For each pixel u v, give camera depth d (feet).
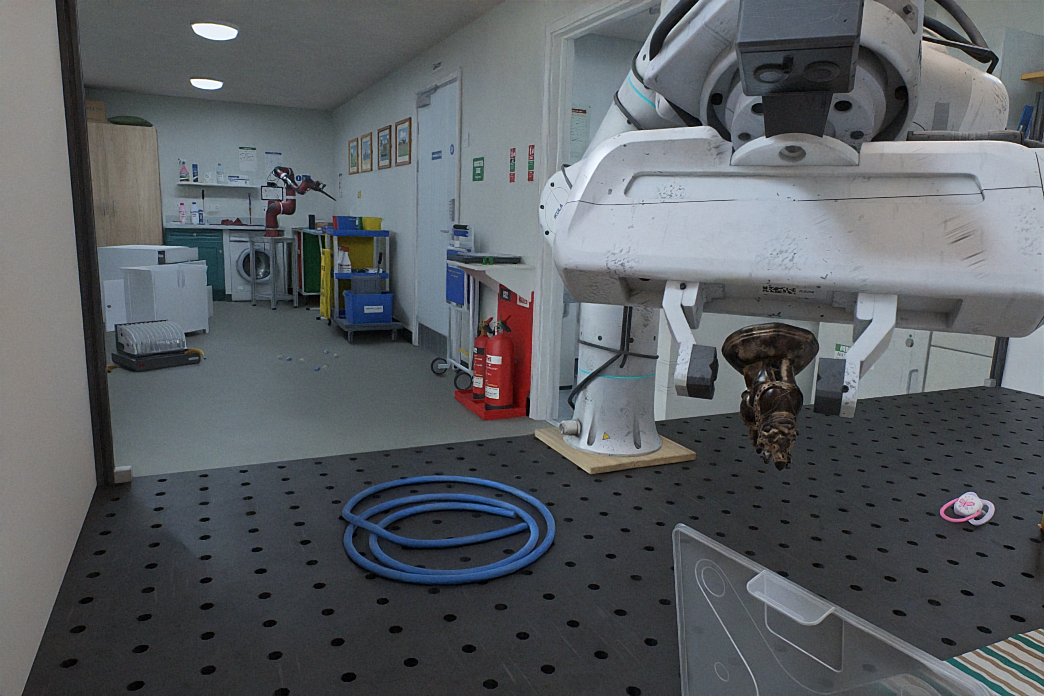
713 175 1.044
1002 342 5.516
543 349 12.754
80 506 2.633
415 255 19.352
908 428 4.336
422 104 17.836
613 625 2.126
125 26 16.395
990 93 1.446
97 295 2.895
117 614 2.093
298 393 14.280
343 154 27.724
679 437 3.995
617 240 1.031
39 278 2.161
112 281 18.541
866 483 3.380
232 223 27.129
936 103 1.421
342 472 3.284
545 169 12.152
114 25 16.338
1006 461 3.777
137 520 2.715
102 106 24.826
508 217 13.759
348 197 27.275
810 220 0.950
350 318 19.919
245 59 19.623
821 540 2.750
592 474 3.371
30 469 1.934
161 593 2.214
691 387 0.936
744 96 1.082
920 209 0.909
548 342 12.771
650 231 1.021
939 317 0.933
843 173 0.971
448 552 2.547
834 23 0.798
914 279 0.869
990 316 0.874
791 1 0.819
